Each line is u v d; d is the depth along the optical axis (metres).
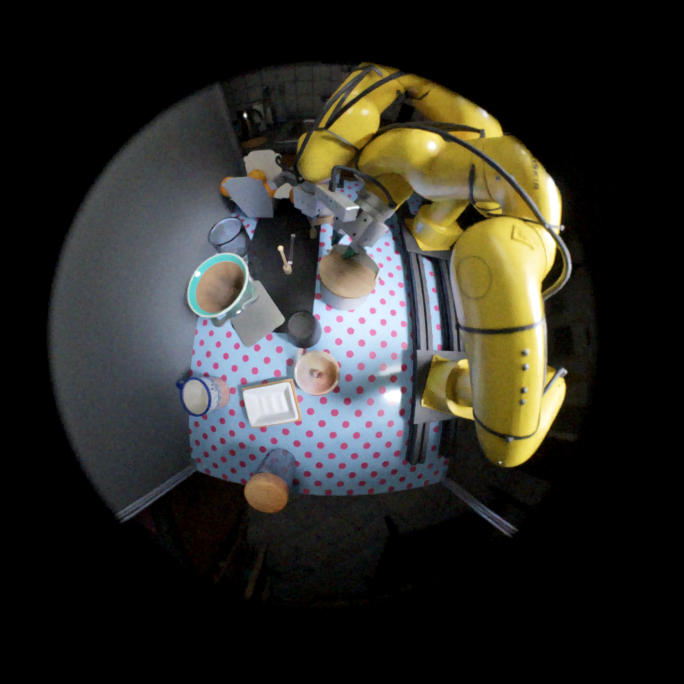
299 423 0.396
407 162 0.135
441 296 0.456
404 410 0.404
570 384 0.598
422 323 0.406
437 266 0.468
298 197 0.321
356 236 0.290
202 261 0.423
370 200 0.246
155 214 0.218
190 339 0.411
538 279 0.063
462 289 0.111
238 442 0.381
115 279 0.170
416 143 0.110
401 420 0.399
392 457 0.379
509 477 0.951
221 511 0.591
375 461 0.378
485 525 0.662
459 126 0.077
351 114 0.120
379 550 0.858
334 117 0.116
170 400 0.324
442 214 0.336
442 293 0.451
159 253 0.262
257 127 0.503
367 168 0.185
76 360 0.104
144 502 0.150
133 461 0.177
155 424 0.263
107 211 0.113
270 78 0.322
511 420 0.090
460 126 0.076
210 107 0.183
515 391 0.085
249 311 0.433
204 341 0.429
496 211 0.191
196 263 0.398
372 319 0.447
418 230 0.419
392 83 0.076
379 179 0.211
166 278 0.299
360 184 0.556
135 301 0.223
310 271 0.467
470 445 1.065
